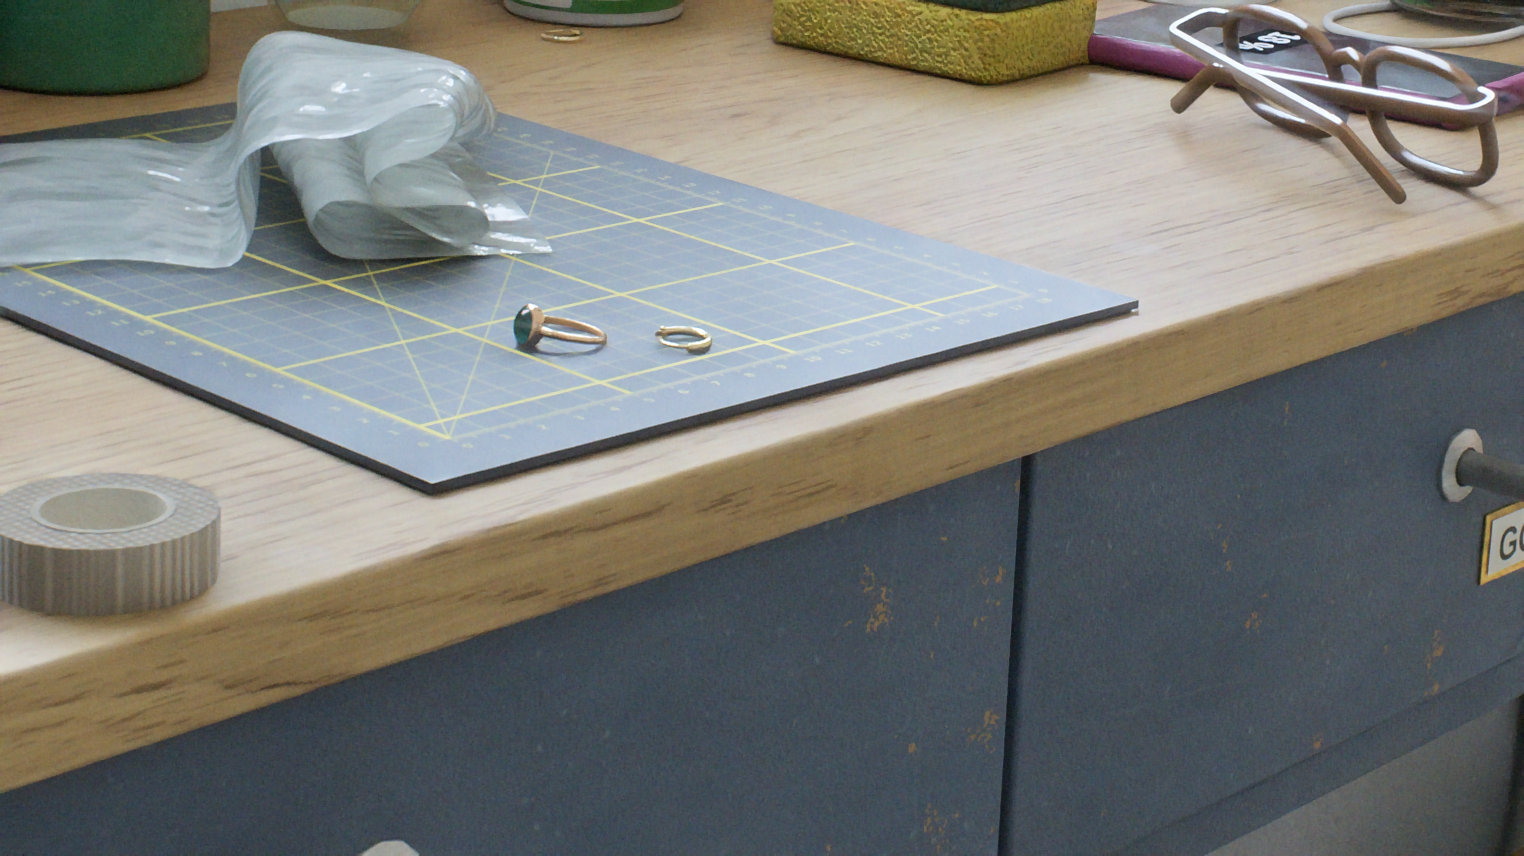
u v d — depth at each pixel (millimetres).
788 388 741
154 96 992
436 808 666
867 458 736
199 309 773
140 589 598
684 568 711
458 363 744
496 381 733
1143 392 813
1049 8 1093
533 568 661
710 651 722
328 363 739
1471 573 977
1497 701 1017
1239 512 875
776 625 738
